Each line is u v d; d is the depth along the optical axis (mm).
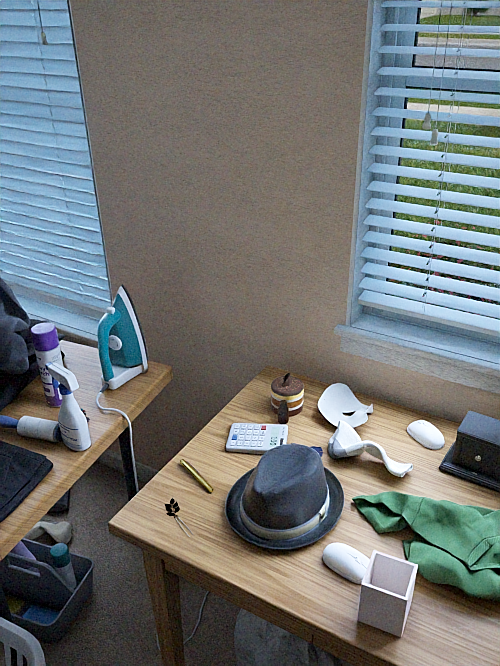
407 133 1413
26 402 1750
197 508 1367
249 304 1833
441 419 1621
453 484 1417
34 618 1968
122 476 2546
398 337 1629
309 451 1361
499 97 1294
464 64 1321
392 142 1493
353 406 1669
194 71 1582
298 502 1268
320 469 1314
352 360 1734
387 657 1064
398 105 1448
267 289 1774
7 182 2202
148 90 1678
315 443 1547
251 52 1482
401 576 1132
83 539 2267
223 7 1467
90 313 2282
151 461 2446
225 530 1312
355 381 1761
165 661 1596
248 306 1838
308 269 1674
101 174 1901
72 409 1518
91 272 2195
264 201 1648
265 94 1511
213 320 1936
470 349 1572
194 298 1935
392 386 1705
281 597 1170
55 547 1961
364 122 1424
